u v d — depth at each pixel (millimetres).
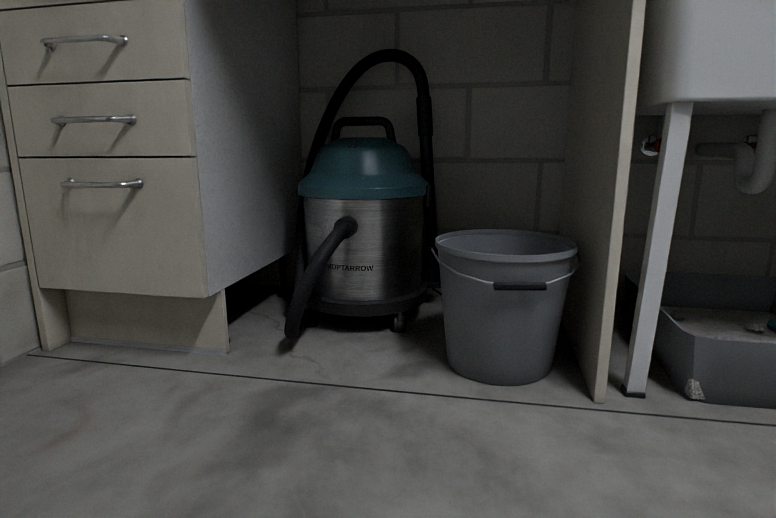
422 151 1332
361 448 763
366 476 698
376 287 1187
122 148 968
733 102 795
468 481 686
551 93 1333
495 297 900
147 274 1021
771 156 963
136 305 1121
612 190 822
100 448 762
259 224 1237
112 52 927
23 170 1026
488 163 1408
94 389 948
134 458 738
